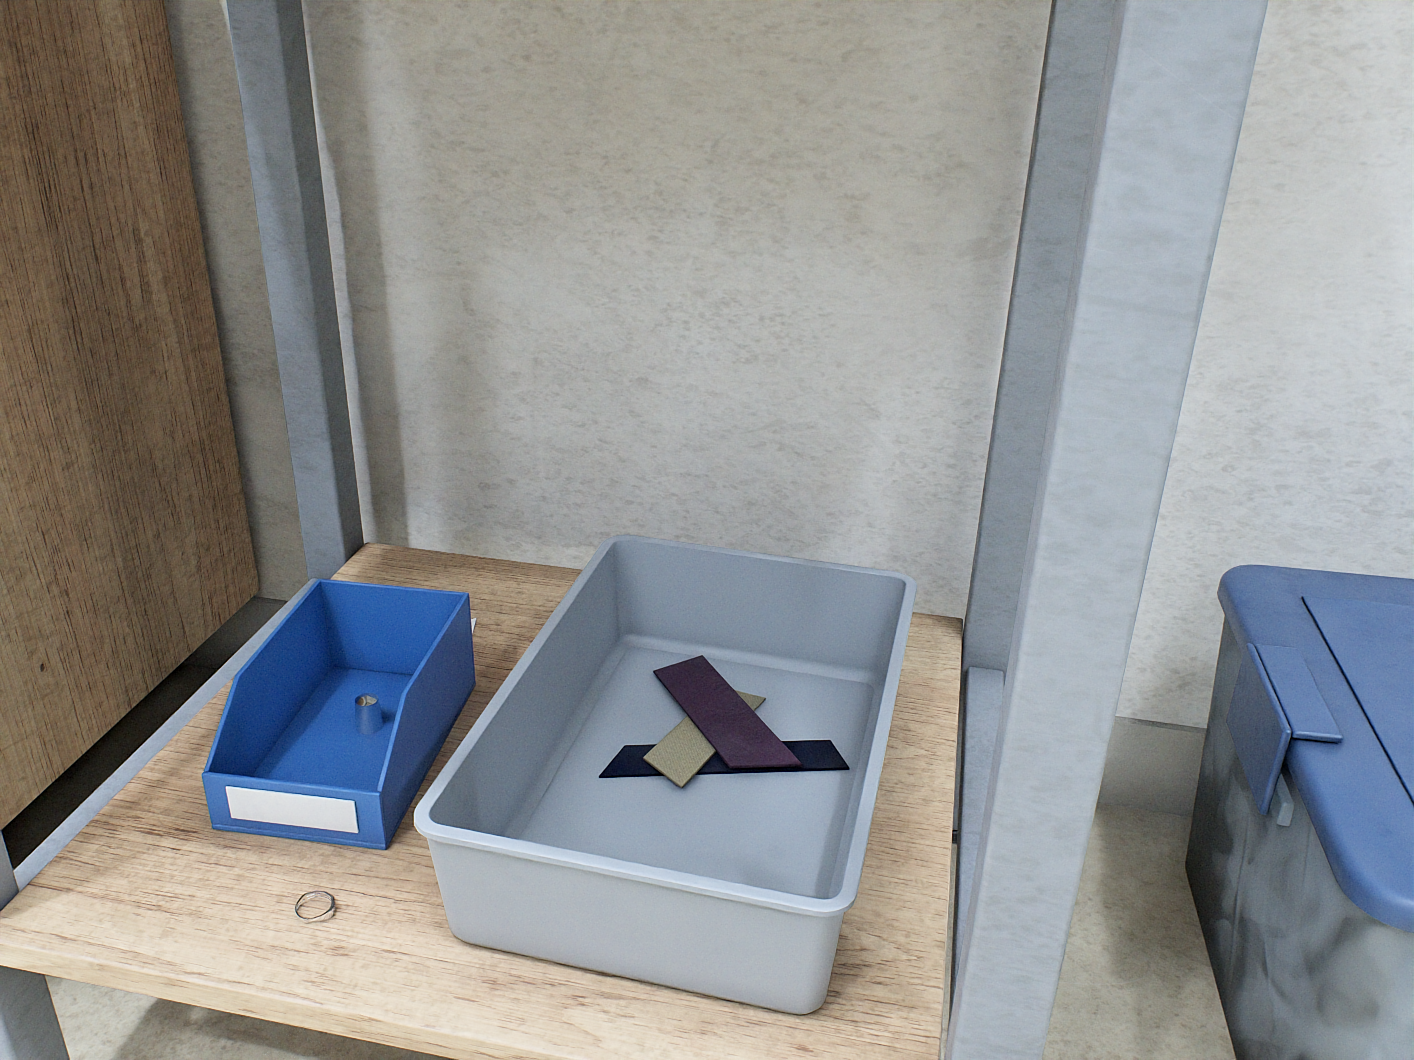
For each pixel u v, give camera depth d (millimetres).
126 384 859
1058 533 390
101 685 871
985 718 816
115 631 879
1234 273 799
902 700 801
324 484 923
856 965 601
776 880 647
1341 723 680
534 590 917
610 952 579
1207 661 925
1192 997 817
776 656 827
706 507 958
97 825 679
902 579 782
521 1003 576
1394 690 706
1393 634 761
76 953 598
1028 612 405
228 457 994
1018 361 769
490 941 598
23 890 634
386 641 798
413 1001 576
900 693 808
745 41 801
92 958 595
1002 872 454
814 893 639
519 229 891
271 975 588
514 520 1002
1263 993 717
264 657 716
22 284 752
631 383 926
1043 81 697
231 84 889
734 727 754
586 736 753
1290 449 842
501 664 828
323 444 907
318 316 867
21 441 767
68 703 839
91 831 674
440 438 982
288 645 746
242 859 658
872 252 843
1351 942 595
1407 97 735
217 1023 781
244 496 1049
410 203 900
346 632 799
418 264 920
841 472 921
